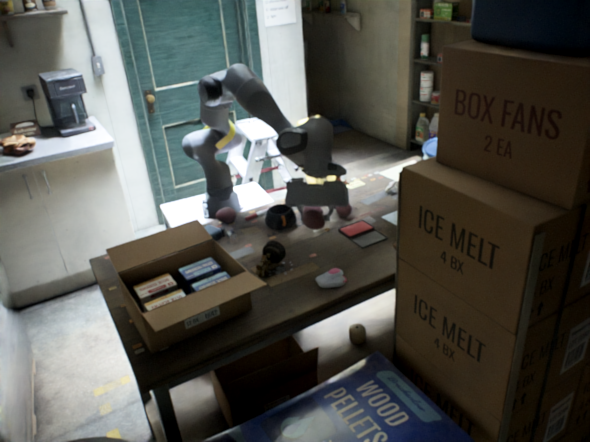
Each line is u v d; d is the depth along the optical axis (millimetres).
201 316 1333
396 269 1493
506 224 1080
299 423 1291
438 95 4351
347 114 5518
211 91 1706
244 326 1361
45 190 2743
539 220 1034
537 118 1050
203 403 1972
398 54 4532
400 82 4617
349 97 5391
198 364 1274
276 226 1797
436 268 1331
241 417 1750
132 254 1455
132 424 2175
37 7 2801
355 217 1866
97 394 2340
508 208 1088
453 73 1199
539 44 1046
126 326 1394
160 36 3415
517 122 1091
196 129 3797
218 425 1875
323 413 1313
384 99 4889
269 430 1284
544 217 1043
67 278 3061
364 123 5291
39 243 2833
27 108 3065
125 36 3175
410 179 1319
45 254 2874
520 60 1041
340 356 2149
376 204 1948
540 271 1093
